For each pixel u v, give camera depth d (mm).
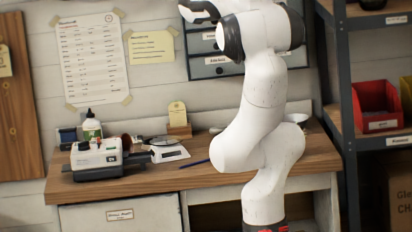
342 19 3128
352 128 3214
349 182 3256
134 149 3487
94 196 3166
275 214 2846
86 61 3553
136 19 3532
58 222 3216
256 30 2623
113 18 3523
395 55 3621
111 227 3212
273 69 2619
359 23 3136
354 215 3285
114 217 3203
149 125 3604
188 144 3480
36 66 3548
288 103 3617
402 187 3356
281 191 2850
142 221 3213
